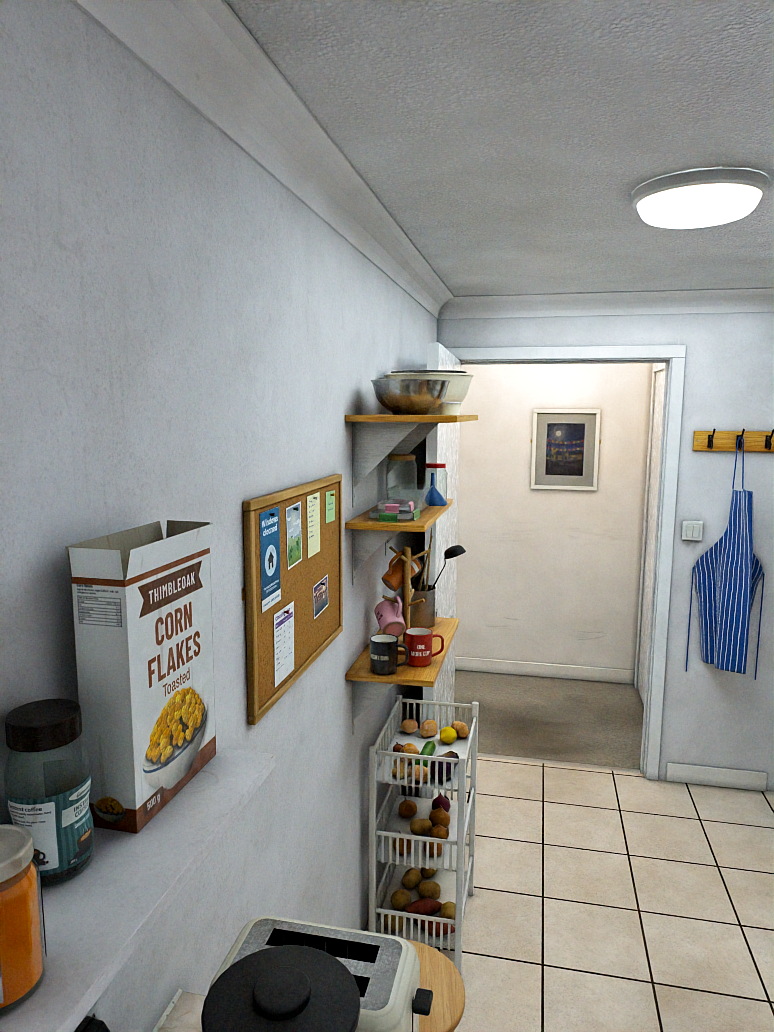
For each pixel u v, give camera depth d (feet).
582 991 7.371
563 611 15.849
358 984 2.984
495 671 16.324
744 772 11.293
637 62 3.615
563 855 9.631
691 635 11.215
